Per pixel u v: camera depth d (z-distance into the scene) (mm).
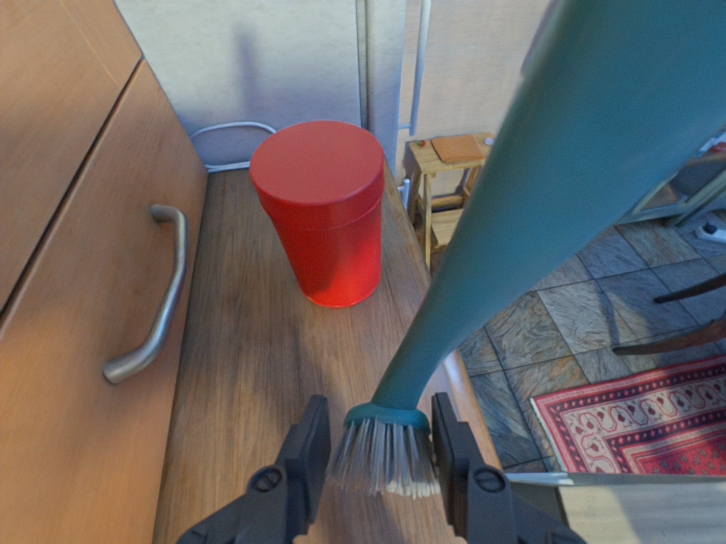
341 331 314
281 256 370
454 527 102
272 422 267
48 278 176
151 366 252
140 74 312
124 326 230
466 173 1478
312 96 421
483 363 1191
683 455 1000
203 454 253
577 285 1385
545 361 1192
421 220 1625
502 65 1077
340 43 376
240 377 289
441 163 1141
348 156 225
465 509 91
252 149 469
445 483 105
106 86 256
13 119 171
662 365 1174
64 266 188
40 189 181
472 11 923
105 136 245
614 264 1447
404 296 336
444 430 111
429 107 1156
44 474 155
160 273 288
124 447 209
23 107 178
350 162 221
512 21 967
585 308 1318
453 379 285
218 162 475
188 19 328
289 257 279
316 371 291
